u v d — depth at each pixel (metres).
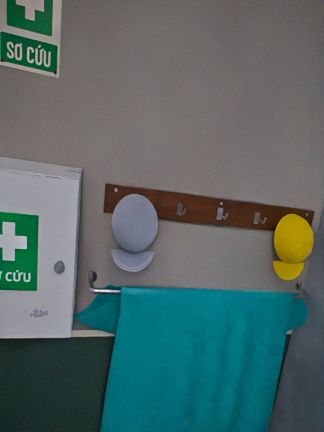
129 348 1.138
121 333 1.117
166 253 1.210
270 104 1.161
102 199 1.088
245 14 1.050
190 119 1.095
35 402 1.232
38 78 0.939
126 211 1.009
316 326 1.342
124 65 0.993
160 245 1.194
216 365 1.268
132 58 0.993
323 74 1.186
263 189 1.250
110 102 1.011
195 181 1.163
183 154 1.123
